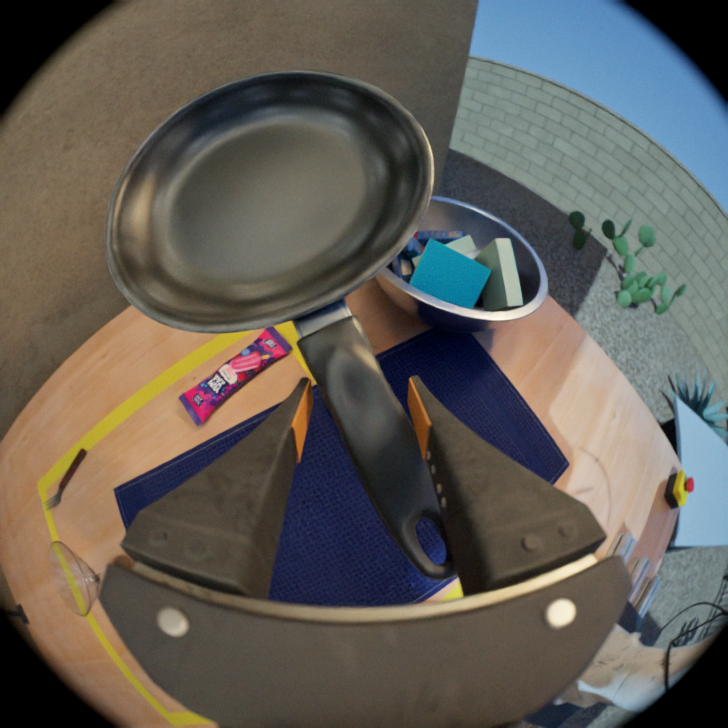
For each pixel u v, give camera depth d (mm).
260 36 288
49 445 297
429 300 356
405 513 110
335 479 367
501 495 61
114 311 600
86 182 296
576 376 488
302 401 112
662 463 385
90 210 356
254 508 58
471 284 397
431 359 475
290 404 108
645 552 278
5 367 282
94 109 170
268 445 82
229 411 404
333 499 352
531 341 521
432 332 504
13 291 244
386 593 288
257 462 74
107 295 549
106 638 128
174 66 234
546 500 56
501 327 531
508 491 62
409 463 113
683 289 1651
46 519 212
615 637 136
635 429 431
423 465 114
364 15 334
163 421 380
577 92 1523
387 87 640
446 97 792
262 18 235
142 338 455
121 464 328
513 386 461
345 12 306
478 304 493
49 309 388
